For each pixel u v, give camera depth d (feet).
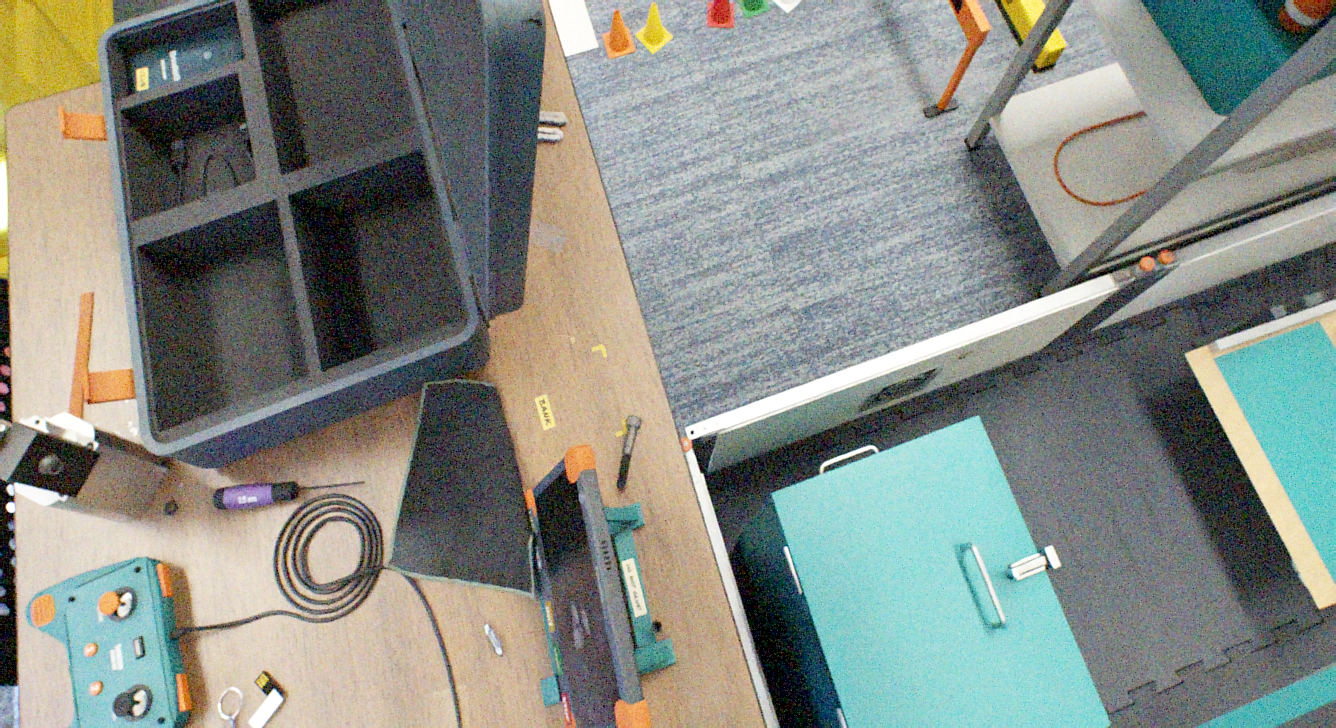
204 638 2.256
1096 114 5.252
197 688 2.213
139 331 2.252
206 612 2.278
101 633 2.177
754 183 5.535
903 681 3.050
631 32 5.952
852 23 5.981
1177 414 4.966
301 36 2.715
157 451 2.134
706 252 5.362
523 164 1.623
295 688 2.213
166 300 2.431
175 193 2.630
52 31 4.617
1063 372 5.055
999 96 5.091
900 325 5.193
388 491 2.391
